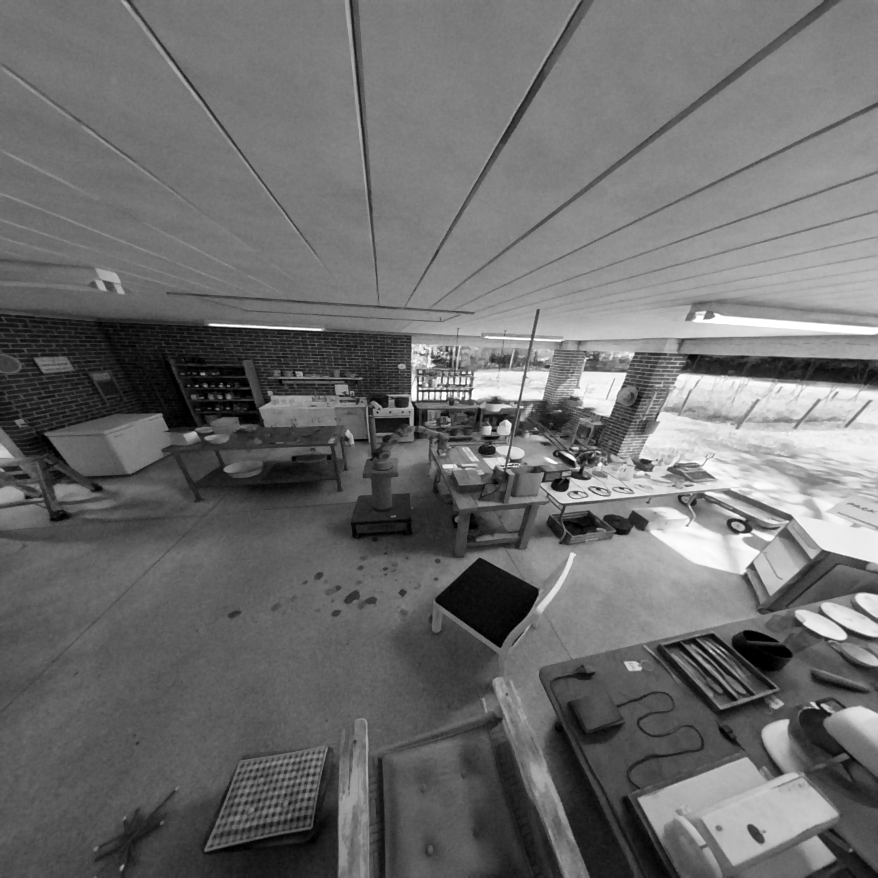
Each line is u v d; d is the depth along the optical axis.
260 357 4.448
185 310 2.209
